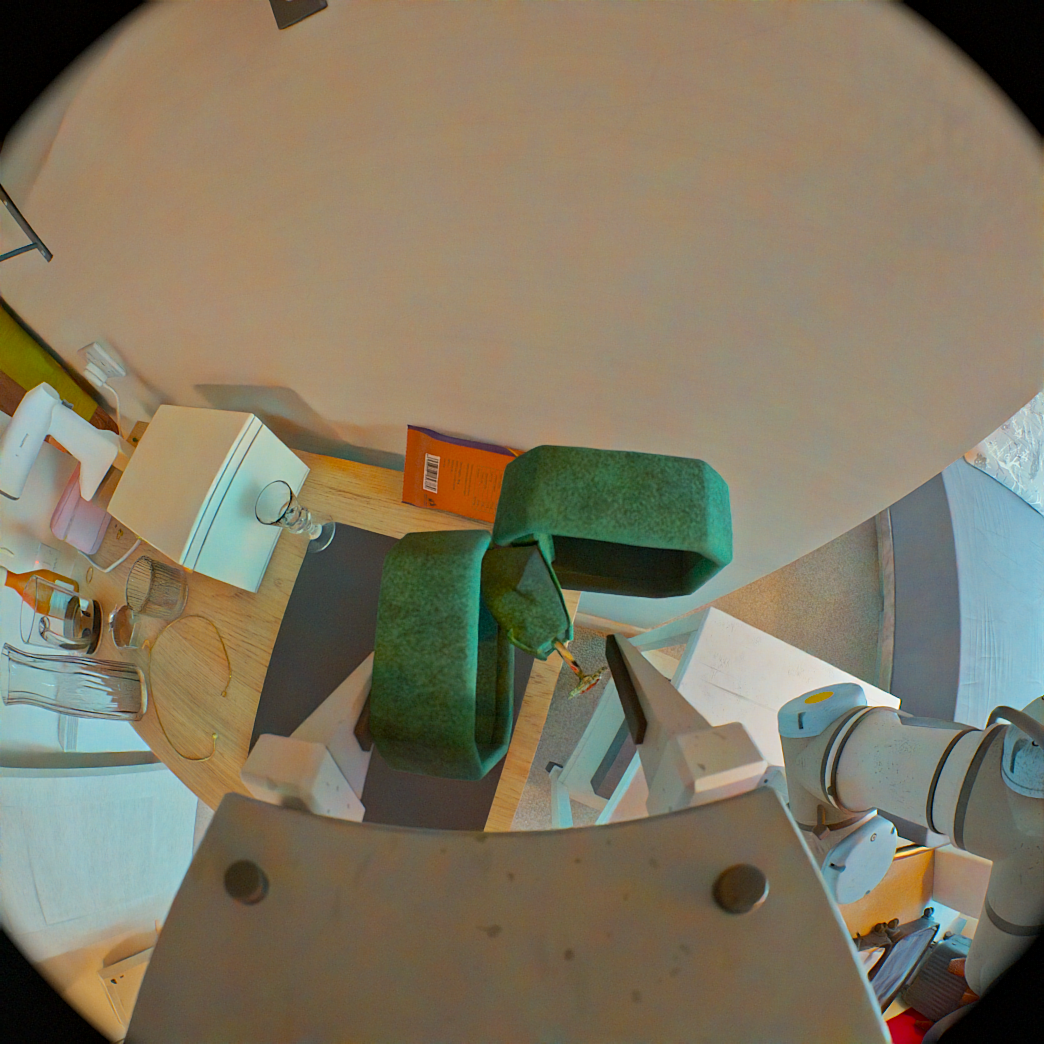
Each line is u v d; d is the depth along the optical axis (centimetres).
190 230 12.7
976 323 6.3
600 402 22.8
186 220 11.8
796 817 21.8
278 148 8.8
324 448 42.9
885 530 90.8
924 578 69.4
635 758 41.2
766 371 15.7
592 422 25.0
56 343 26.0
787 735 24.5
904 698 64.3
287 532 35.2
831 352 12.7
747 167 7.3
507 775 26.4
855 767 16.3
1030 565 50.4
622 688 7.9
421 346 22.1
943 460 13.6
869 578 108.1
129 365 31.4
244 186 10.5
